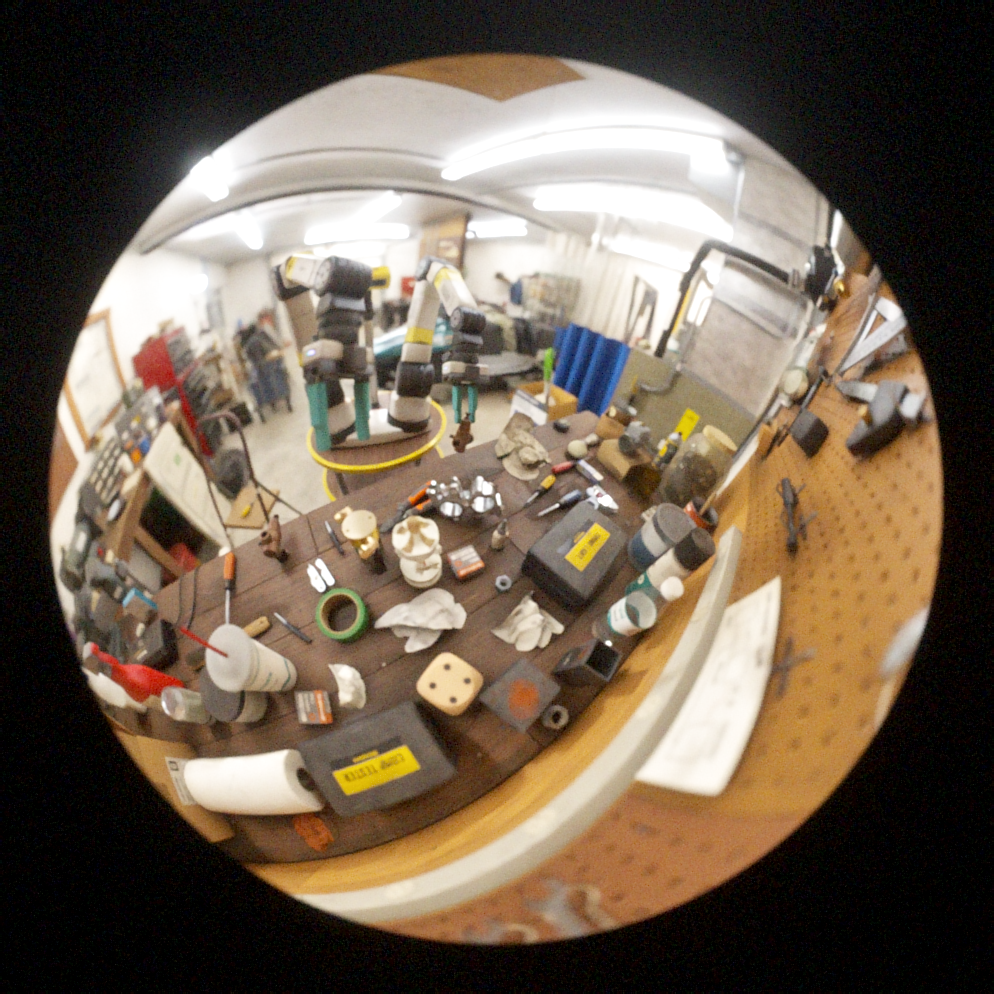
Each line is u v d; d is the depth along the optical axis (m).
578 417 1.094
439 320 2.176
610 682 0.386
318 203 1.285
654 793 0.086
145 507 0.720
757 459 0.532
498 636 0.443
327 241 3.431
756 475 0.470
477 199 1.765
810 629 0.084
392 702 0.328
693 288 0.826
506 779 0.280
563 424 0.958
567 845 0.074
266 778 0.112
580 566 0.475
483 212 2.512
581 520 0.557
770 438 0.429
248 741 0.179
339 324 0.267
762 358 0.627
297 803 0.106
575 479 0.787
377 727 0.232
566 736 0.301
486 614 0.469
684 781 0.070
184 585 0.313
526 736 0.319
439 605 0.444
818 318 0.277
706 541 0.359
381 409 1.002
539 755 0.289
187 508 0.843
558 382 2.227
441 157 0.839
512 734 0.320
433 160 0.881
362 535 0.380
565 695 0.375
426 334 0.720
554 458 0.844
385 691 0.338
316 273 0.234
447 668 0.325
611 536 0.538
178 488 0.779
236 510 0.948
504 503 0.673
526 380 3.393
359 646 0.381
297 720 0.253
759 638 0.130
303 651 0.344
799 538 0.169
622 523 0.689
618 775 0.124
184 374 1.009
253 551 0.442
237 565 0.406
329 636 0.351
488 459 0.786
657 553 0.523
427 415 0.882
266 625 0.340
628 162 0.547
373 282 0.591
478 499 0.604
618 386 1.287
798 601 0.119
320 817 0.130
